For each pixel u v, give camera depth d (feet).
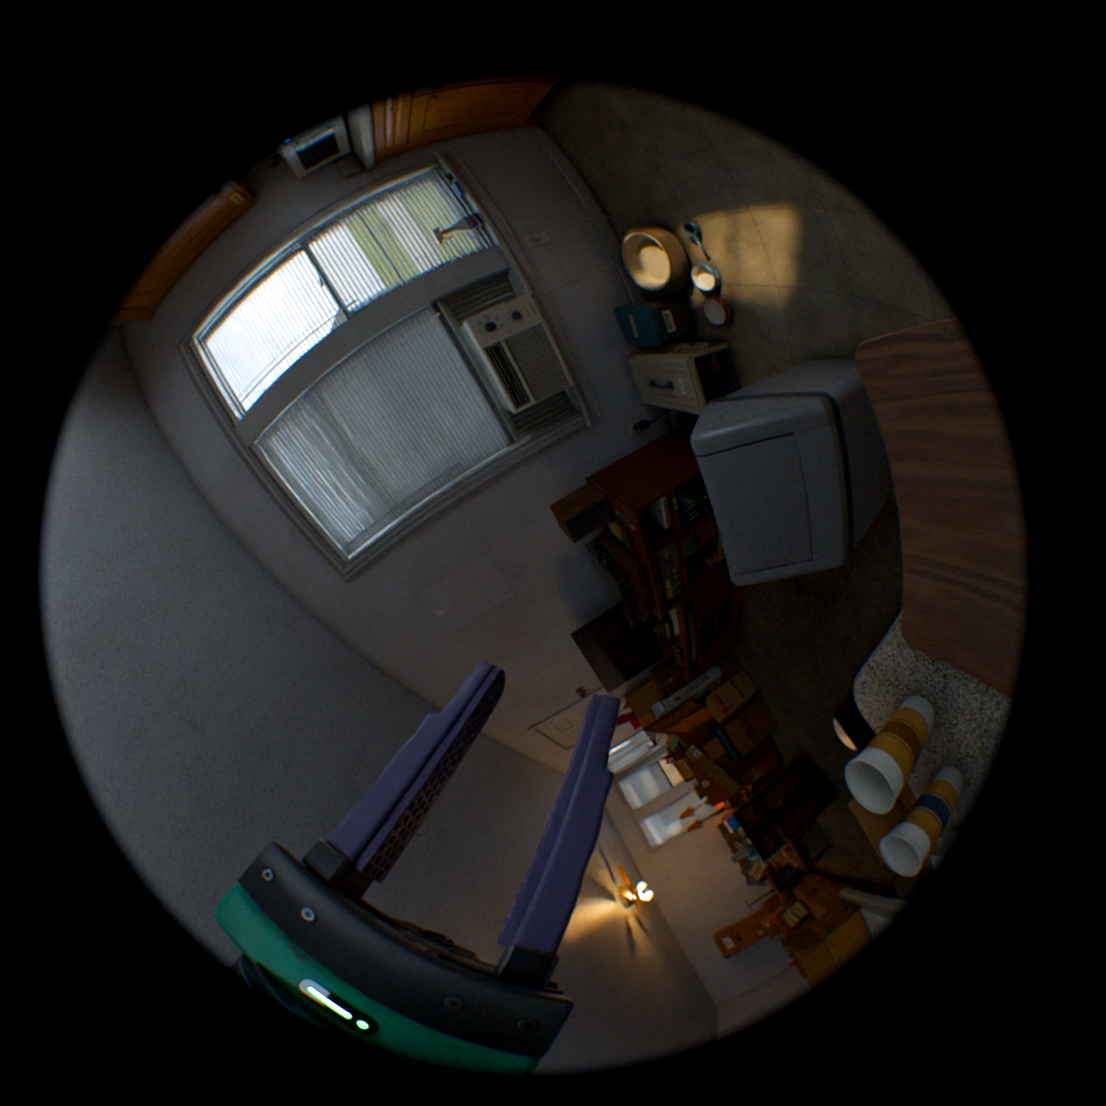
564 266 3.202
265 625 3.732
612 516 4.995
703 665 7.816
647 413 5.097
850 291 0.874
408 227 2.206
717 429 1.476
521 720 9.352
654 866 12.342
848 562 3.028
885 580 2.355
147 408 1.566
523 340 3.492
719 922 7.571
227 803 1.526
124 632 1.107
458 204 2.156
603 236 2.897
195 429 2.458
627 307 3.322
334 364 3.111
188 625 2.209
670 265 2.459
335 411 3.567
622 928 6.074
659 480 4.300
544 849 0.206
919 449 0.272
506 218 2.473
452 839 4.590
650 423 4.971
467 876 4.029
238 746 2.176
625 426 5.131
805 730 5.647
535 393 3.992
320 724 3.809
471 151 1.354
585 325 3.897
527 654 7.598
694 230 1.857
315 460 3.832
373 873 0.170
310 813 2.540
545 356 3.710
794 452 1.282
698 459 1.653
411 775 0.261
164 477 2.154
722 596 6.119
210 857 0.818
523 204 2.339
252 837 1.516
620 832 14.849
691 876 10.853
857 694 0.816
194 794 1.177
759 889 7.990
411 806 0.235
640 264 3.025
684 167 0.943
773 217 0.871
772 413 1.254
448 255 2.730
